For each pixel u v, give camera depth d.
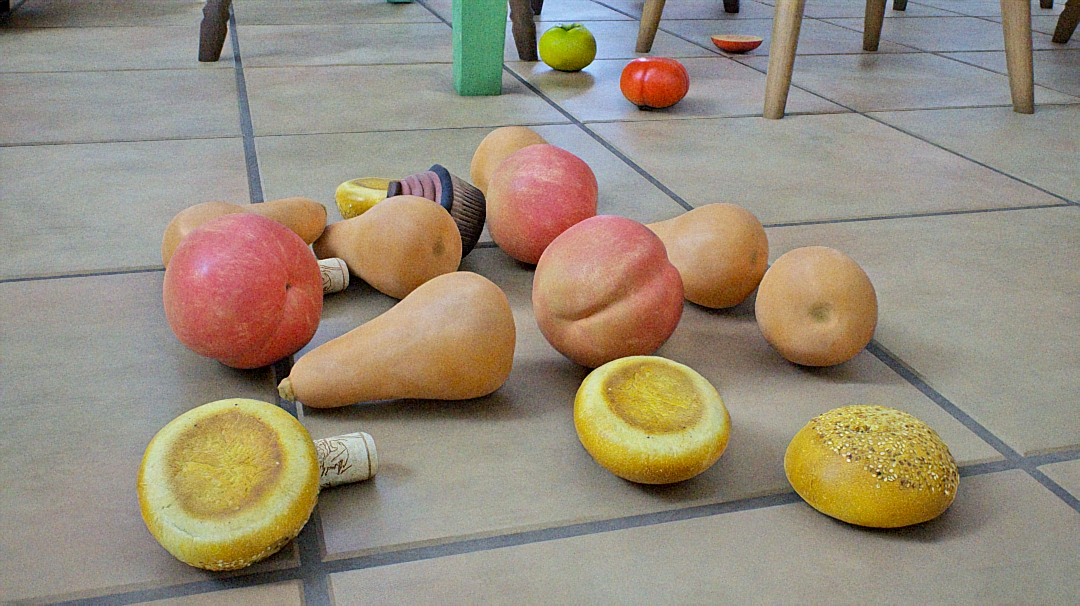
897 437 0.452
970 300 0.693
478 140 1.032
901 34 1.756
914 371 0.596
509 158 0.701
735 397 0.558
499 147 0.799
